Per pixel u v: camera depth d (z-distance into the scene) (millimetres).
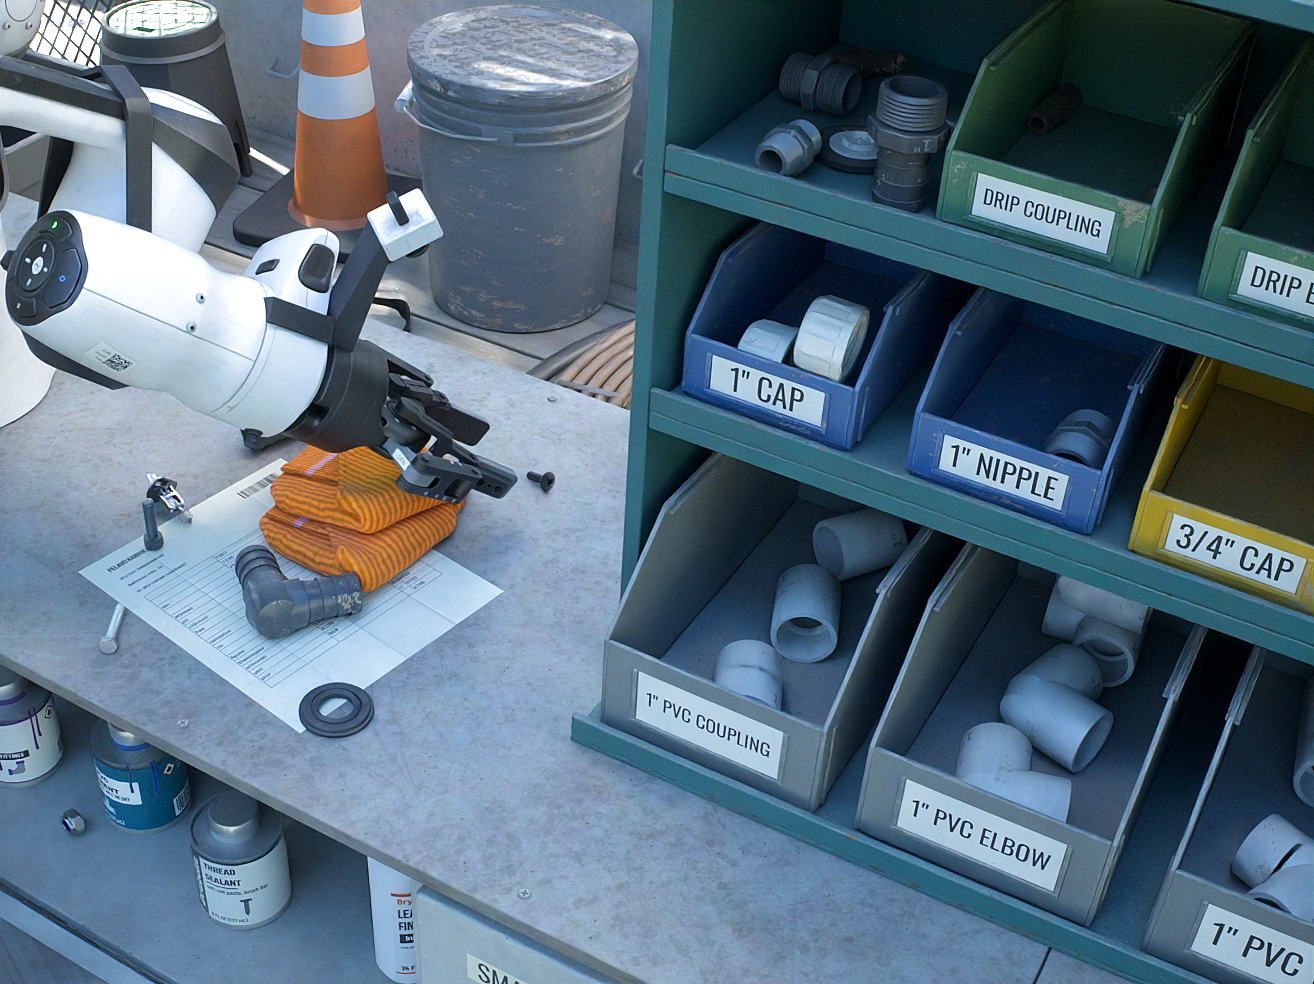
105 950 1211
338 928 1223
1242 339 737
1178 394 839
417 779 959
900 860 902
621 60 2217
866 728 989
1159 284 780
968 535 867
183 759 973
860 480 884
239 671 1023
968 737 950
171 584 1087
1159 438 937
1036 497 859
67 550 1110
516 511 1170
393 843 918
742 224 970
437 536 1124
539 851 919
